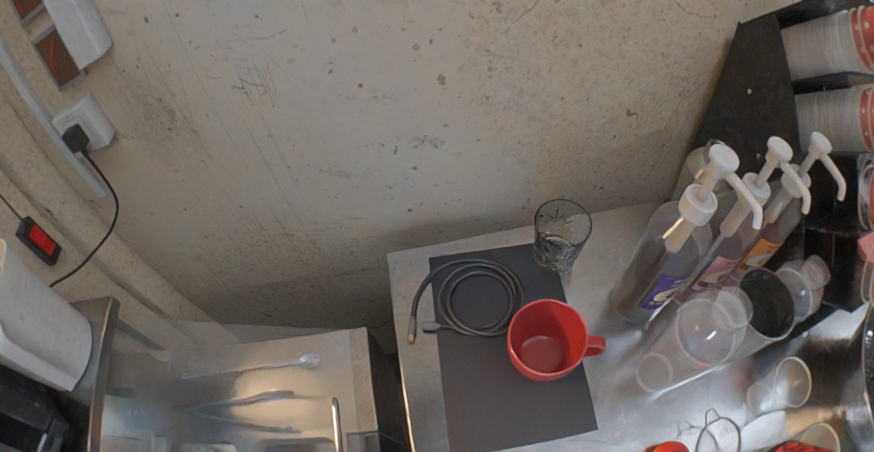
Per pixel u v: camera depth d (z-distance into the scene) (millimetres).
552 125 642
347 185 672
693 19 491
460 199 756
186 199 614
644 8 475
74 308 358
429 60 510
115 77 398
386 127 590
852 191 455
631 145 711
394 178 680
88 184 505
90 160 433
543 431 464
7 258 236
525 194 777
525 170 721
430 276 614
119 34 354
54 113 393
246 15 400
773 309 387
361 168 647
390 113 570
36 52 300
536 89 577
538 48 518
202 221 666
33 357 228
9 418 237
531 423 472
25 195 400
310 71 487
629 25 498
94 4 306
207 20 388
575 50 527
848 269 441
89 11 298
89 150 435
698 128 699
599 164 742
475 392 506
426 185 708
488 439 465
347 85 517
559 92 588
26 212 405
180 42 398
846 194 472
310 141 581
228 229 699
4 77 302
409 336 556
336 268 869
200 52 419
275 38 436
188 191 600
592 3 466
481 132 631
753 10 472
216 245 729
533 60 534
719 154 313
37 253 414
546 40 509
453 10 455
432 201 746
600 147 703
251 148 565
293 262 823
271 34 430
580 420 466
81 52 318
